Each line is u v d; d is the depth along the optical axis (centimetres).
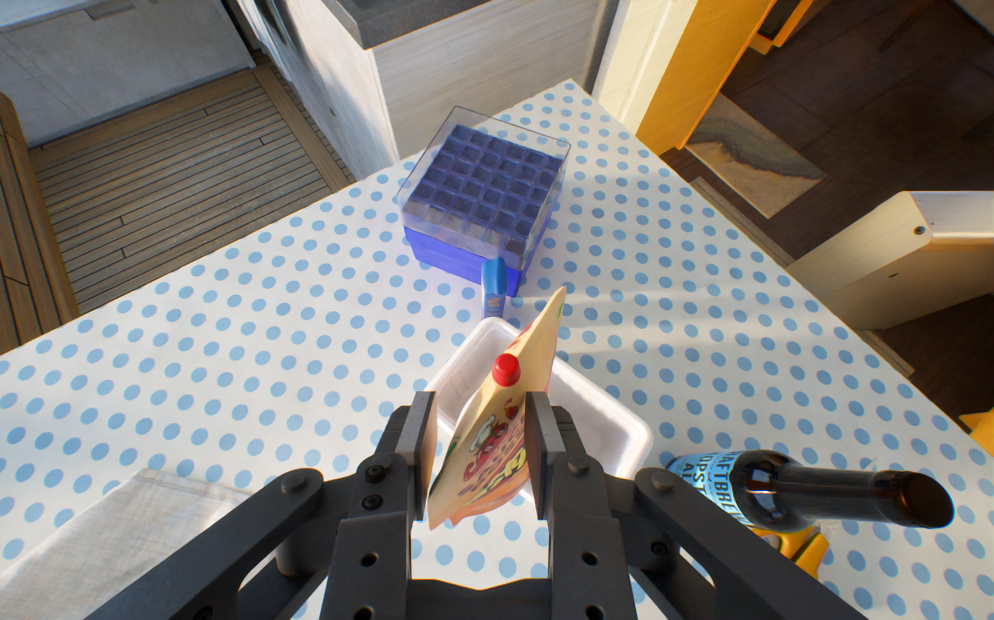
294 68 130.7
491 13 65.1
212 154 162.4
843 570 36.5
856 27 211.0
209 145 164.3
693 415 41.8
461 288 47.0
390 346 43.8
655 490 8.6
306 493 8.4
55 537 34.1
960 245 84.4
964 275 98.5
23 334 78.0
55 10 135.1
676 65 113.0
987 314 143.3
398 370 42.7
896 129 180.5
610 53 82.7
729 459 29.7
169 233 146.6
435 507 12.2
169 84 169.9
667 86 119.7
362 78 69.9
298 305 45.5
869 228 95.5
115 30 147.4
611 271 48.5
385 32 57.2
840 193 164.2
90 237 144.9
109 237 145.1
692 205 53.0
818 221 158.0
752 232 154.8
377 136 83.5
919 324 140.8
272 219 150.5
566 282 47.7
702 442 40.7
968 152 176.0
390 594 5.7
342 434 39.9
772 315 46.8
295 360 42.8
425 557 35.9
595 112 59.6
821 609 6.1
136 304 44.9
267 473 38.3
